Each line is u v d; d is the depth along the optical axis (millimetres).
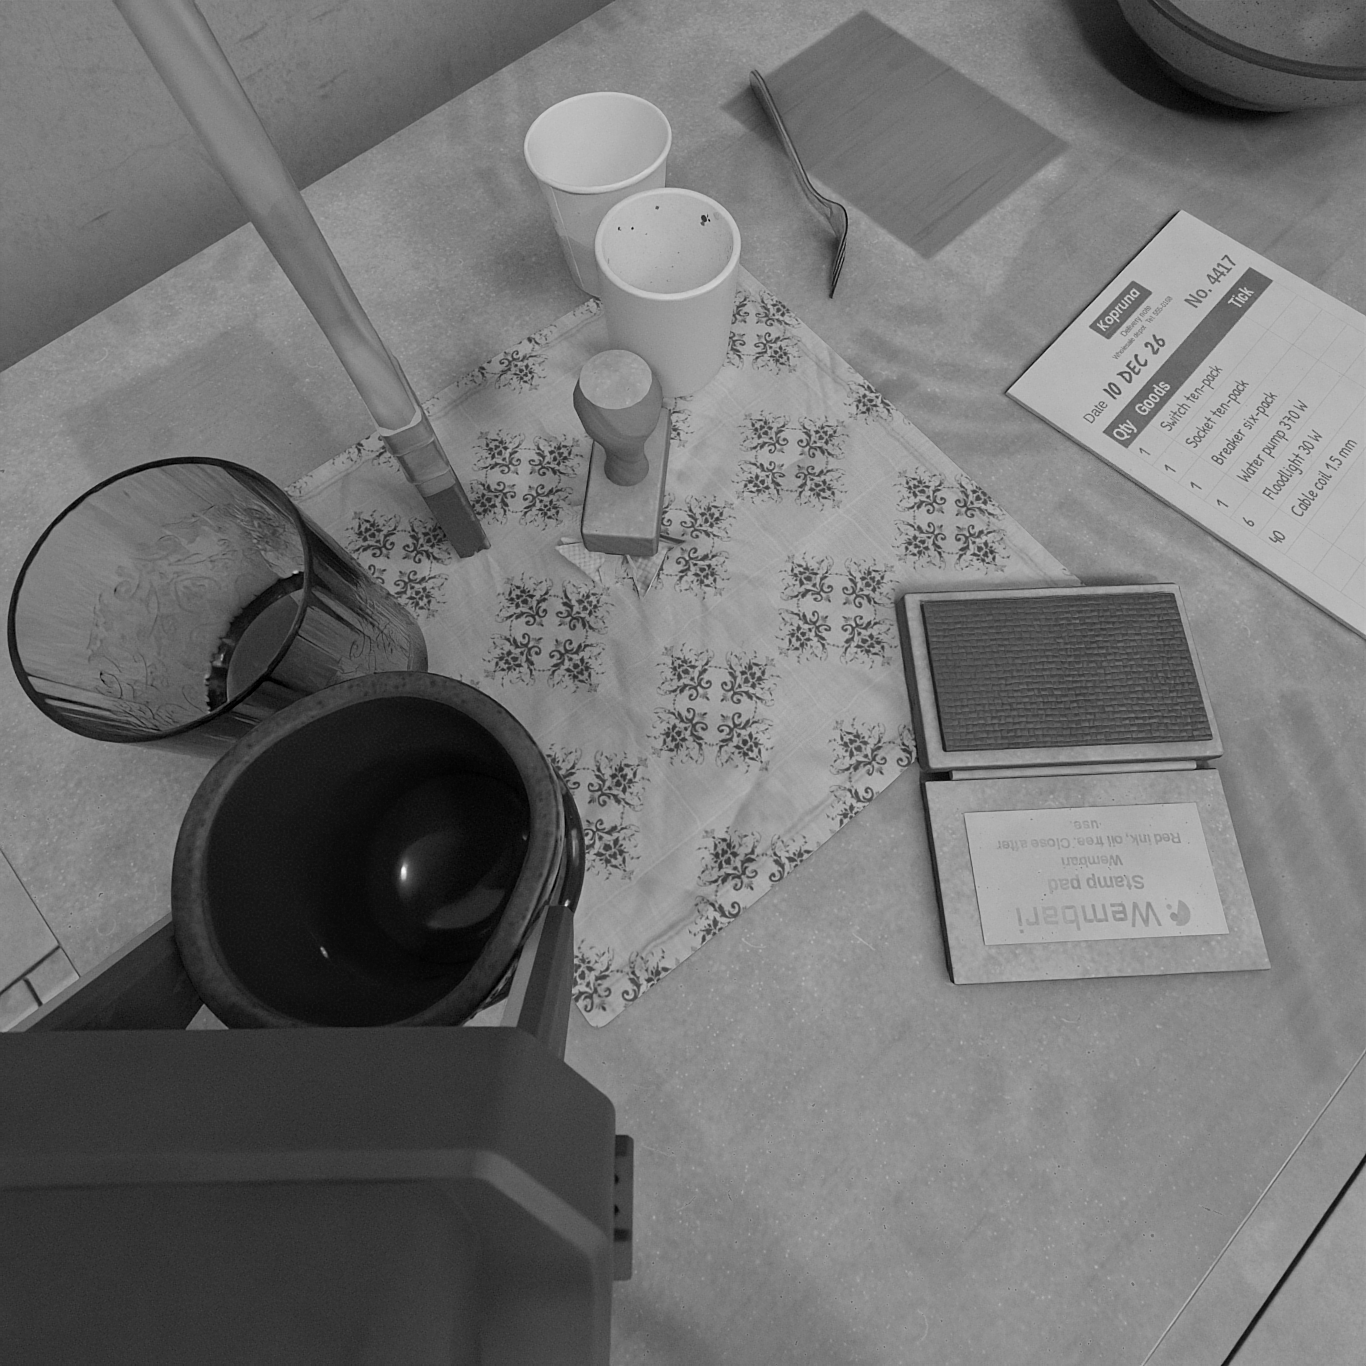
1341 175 373
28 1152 92
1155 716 268
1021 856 262
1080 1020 251
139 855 270
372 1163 92
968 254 358
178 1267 81
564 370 336
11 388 336
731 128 385
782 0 417
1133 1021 251
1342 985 254
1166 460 318
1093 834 264
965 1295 227
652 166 290
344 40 359
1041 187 371
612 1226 108
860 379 334
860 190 371
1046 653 275
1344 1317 917
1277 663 291
